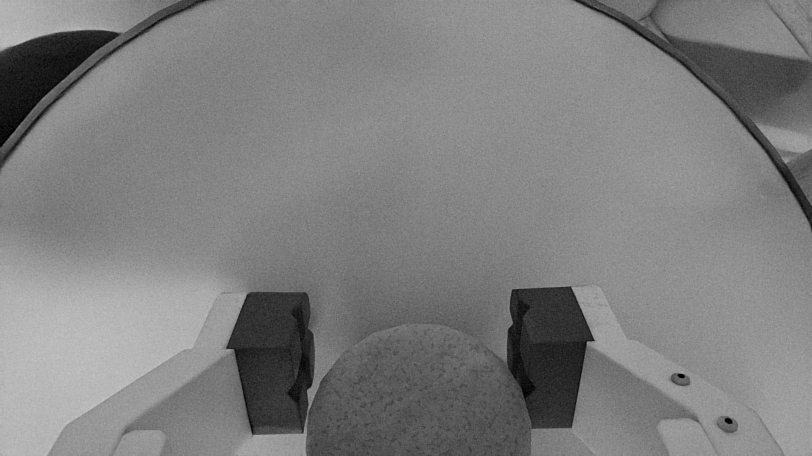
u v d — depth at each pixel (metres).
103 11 0.296
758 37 1.106
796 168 0.164
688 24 1.261
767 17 1.061
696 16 1.227
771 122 1.186
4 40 0.302
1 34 0.297
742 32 1.136
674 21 1.295
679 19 1.278
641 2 1.248
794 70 1.067
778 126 1.174
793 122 1.132
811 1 0.958
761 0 1.054
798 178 0.161
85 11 0.297
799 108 1.101
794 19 0.352
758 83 1.166
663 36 1.346
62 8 0.294
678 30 1.299
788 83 1.095
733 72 1.213
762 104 1.184
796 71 1.064
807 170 0.158
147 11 0.281
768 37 1.084
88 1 0.289
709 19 1.198
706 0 1.178
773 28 1.062
